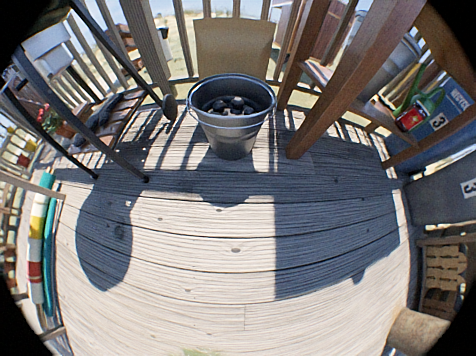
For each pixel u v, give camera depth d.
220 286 0.294
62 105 0.084
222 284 0.296
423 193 0.315
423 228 0.355
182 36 0.304
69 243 0.233
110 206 0.350
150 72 0.432
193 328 0.216
